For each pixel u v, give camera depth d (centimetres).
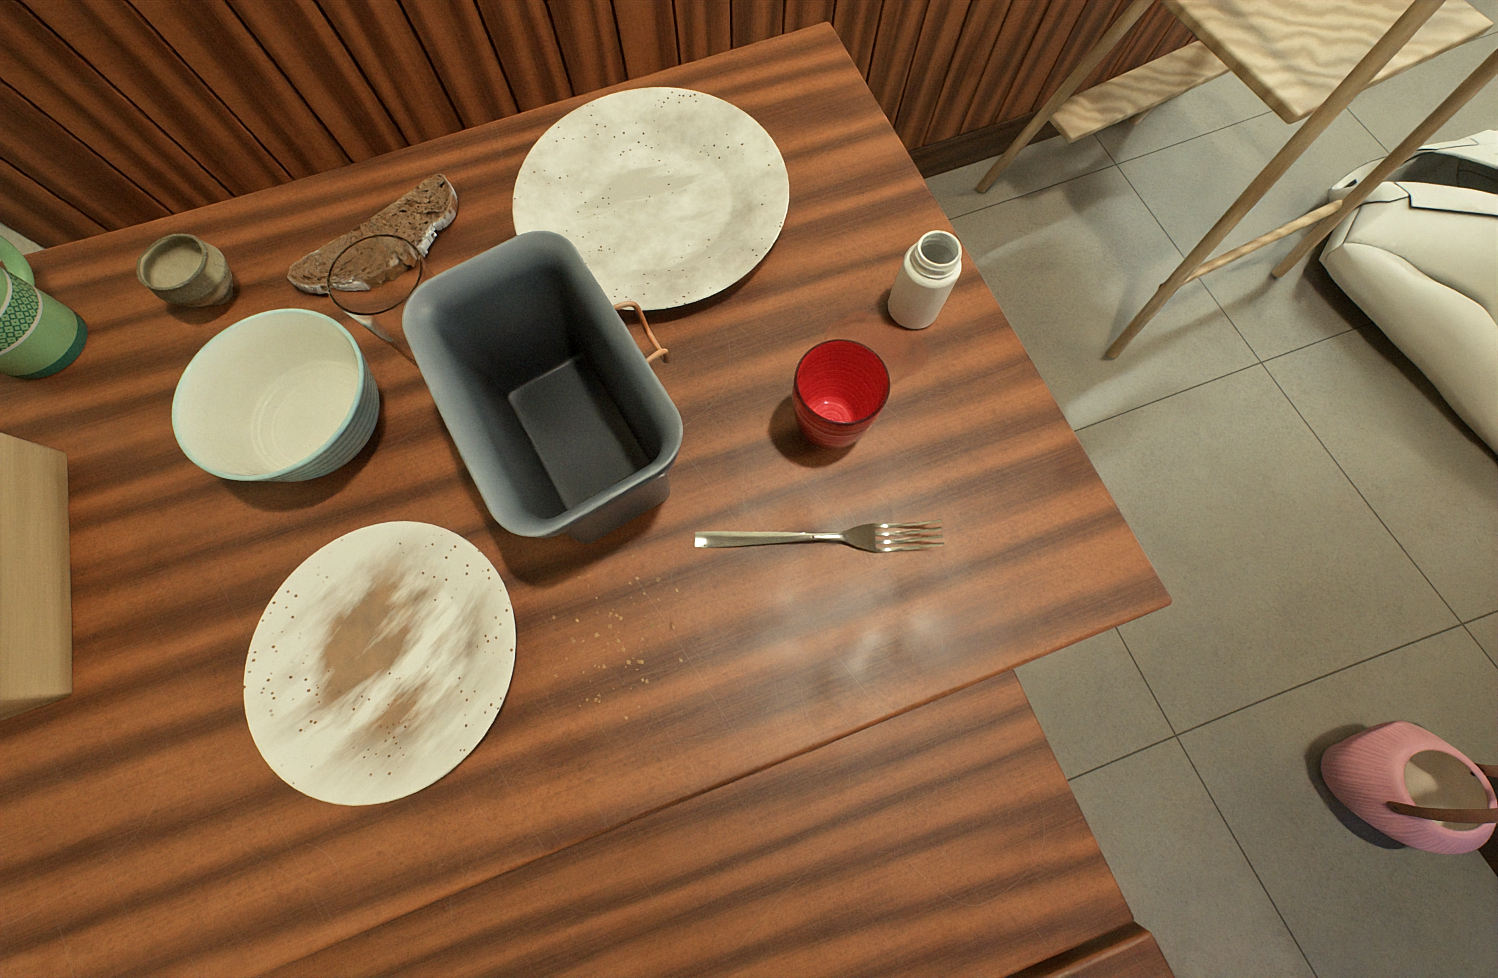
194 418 49.2
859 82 66.3
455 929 68.7
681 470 53.3
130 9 74.0
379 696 47.6
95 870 45.3
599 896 69.3
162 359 58.2
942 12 112.4
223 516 53.3
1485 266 122.6
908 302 53.3
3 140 81.5
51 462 53.8
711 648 48.7
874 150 63.4
